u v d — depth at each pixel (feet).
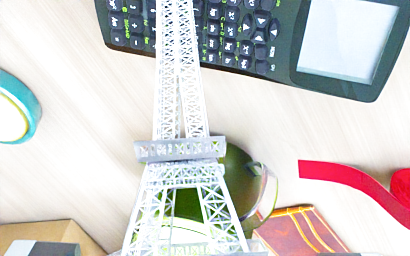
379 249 1.612
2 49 1.372
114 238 2.000
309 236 1.623
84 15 1.216
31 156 1.720
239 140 1.402
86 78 1.373
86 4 1.190
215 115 1.354
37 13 1.248
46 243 0.394
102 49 1.281
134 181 1.676
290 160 1.410
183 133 1.439
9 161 1.778
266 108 1.289
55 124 1.557
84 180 1.747
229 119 1.352
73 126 1.542
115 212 1.852
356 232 1.577
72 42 1.290
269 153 1.410
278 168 1.447
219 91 1.287
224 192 0.413
